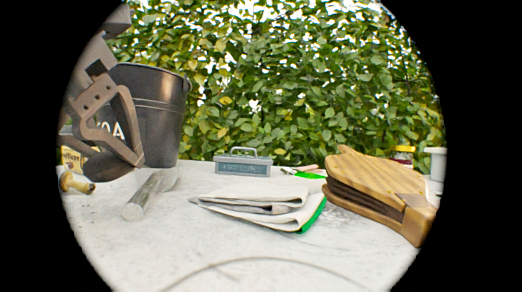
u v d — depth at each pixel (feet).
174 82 1.391
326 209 0.774
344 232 0.564
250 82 2.509
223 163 1.413
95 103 0.355
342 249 0.464
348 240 0.512
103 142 0.397
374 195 0.652
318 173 1.765
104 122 1.198
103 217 0.531
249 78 2.417
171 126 1.457
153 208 0.664
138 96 1.208
